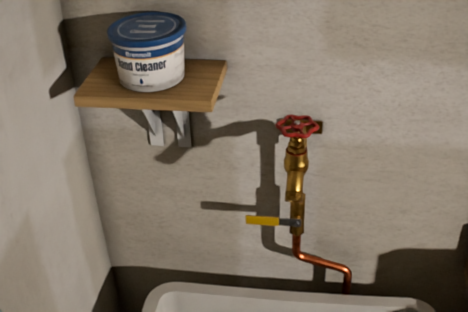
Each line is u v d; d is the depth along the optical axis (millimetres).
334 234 1158
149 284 1309
